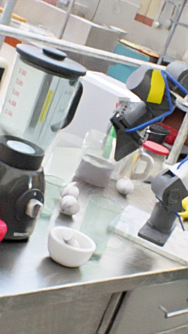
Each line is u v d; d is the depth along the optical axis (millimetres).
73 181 1882
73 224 1570
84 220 1622
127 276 1406
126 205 1853
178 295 1686
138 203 1911
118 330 1547
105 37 5059
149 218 1685
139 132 1570
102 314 1547
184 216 1926
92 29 4923
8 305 1162
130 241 1602
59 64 1253
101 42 5053
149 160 2032
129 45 6728
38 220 1514
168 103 1525
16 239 1353
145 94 1504
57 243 1311
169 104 1520
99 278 1343
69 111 1414
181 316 1755
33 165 1335
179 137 2461
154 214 1667
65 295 1273
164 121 7073
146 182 2155
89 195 1817
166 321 1705
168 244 1633
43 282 1237
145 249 1589
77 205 1597
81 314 1482
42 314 1376
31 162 1328
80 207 1699
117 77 6782
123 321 1545
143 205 1911
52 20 5159
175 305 1700
